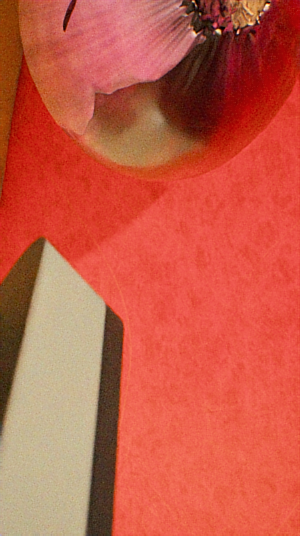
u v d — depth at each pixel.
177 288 0.297
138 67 0.197
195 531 0.319
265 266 0.278
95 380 0.051
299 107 0.260
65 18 0.201
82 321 0.054
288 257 0.274
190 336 0.299
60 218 0.315
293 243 0.271
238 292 0.286
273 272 0.277
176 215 0.290
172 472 0.318
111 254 0.307
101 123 0.209
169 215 0.292
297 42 0.210
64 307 0.053
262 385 0.290
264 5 0.196
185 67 0.197
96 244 0.310
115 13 0.194
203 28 0.194
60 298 0.054
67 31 0.201
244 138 0.217
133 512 0.332
